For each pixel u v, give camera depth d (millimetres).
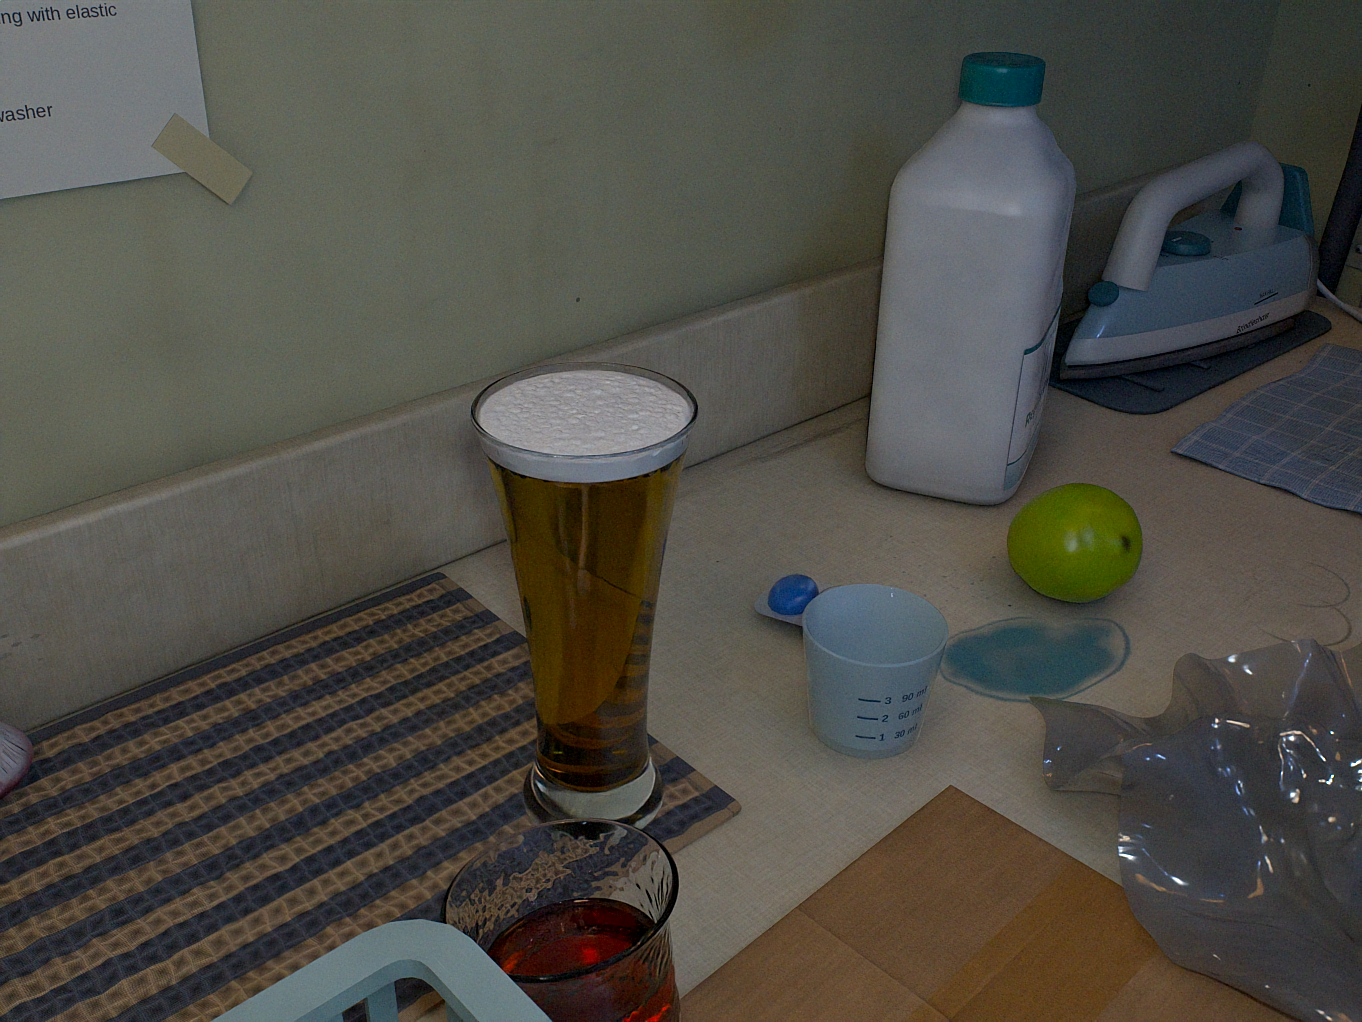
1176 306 984
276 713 627
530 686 648
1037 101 750
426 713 629
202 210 595
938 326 769
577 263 753
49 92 532
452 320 710
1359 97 1154
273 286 632
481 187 690
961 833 560
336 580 700
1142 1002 484
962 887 532
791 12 789
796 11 792
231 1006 480
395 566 723
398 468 699
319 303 652
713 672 665
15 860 540
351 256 654
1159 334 984
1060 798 587
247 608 669
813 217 872
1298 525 805
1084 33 998
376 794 579
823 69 826
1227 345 1019
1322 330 1078
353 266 657
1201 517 811
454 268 698
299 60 599
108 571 611
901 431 809
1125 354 977
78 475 603
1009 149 739
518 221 714
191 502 626
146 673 645
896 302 775
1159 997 486
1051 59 982
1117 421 929
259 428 656
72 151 546
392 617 696
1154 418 935
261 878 535
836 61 831
